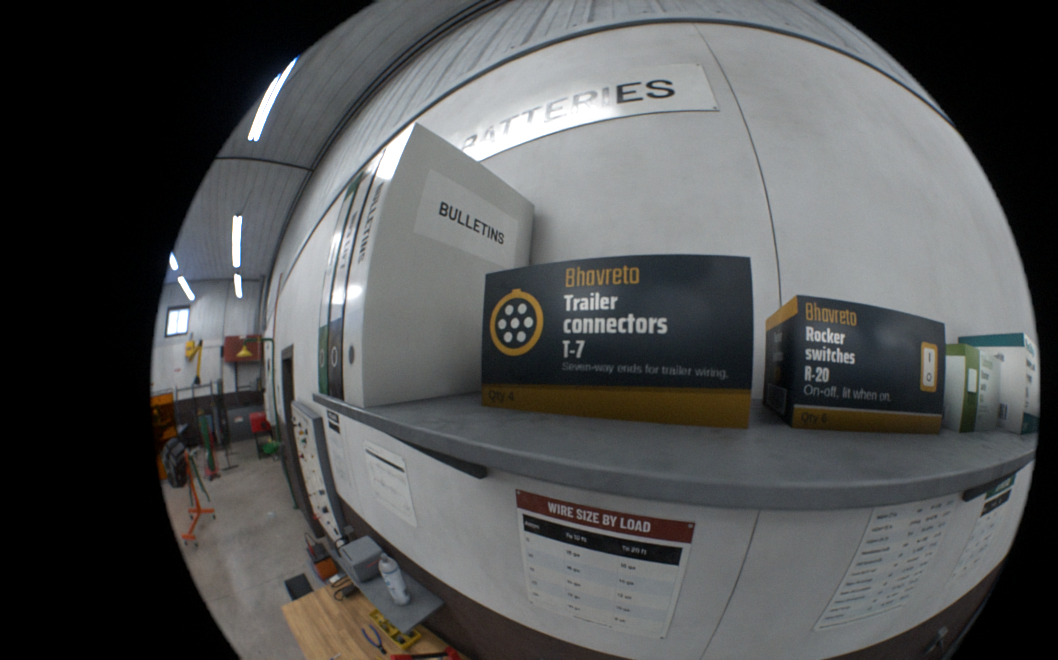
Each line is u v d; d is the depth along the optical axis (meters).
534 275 0.195
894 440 0.106
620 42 0.285
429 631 0.699
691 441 0.136
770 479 0.084
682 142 0.303
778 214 0.274
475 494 0.495
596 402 0.189
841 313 0.135
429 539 0.590
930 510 0.189
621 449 0.123
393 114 0.628
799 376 0.153
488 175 0.278
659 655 0.392
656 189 0.329
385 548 0.739
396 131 0.566
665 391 0.174
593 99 0.334
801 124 0.219
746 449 0.120
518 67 0.382
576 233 0.377
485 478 0.479
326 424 0.849
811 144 0.224
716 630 0.349
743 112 0.254
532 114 0.379
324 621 0.456
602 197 0.357
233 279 2.225
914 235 0.175
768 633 0.313
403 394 0.222
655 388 0.176
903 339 0.112
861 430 0.134
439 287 0.250
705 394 0.166
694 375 0.167
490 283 0.208
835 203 0.235
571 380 0.193
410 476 0.580
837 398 0.142
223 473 1.418
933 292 0.177
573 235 0.379
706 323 0.162
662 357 0.173
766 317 0.301
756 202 0.283
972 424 0.073
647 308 0.173
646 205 0.337
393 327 0.204
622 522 0.391
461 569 0.556
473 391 0.315
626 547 0.393
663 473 0.096
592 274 0.182
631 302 0.175
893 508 0.231
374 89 0.793
